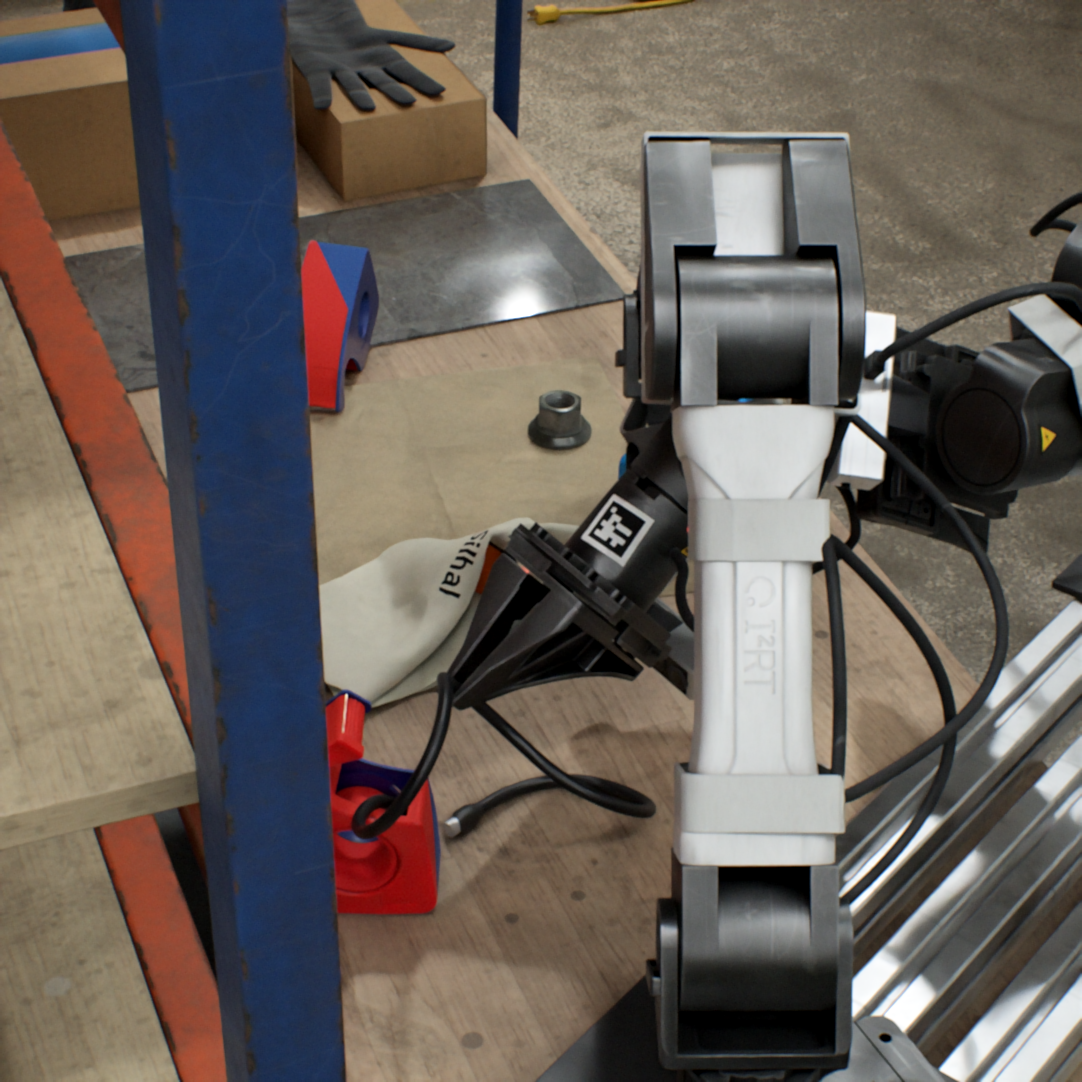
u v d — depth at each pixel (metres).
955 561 3.046
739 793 0.987
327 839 0.867
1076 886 1.275
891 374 1.222
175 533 0.817
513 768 1.348
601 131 4.057
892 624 1.461
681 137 1.037
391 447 1.615
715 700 0.991
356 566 1.503
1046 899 1.244
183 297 0.719
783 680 0.990
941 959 1.173
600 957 1.228
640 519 1.241
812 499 0.986
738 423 0.988
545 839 1.300
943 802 1.268
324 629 1.424
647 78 4.234
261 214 0.712
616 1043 1.118
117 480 1.049
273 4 0.676
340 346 1.630
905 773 1.287
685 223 1.007
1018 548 3.070
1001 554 3.059
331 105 1.894
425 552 1.447
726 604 0.990
